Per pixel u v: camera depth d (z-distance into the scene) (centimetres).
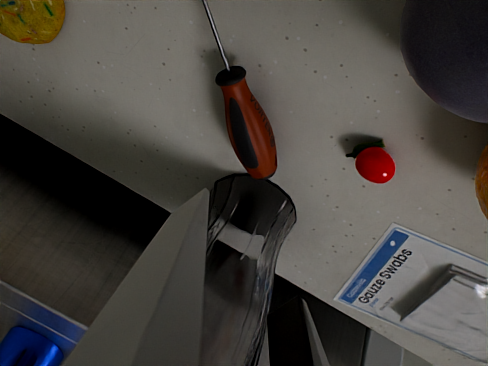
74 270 38.7
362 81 26.9
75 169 44.0
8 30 31.5
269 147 29.7
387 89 26.7
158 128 34.4
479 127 26.5
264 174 30.8
